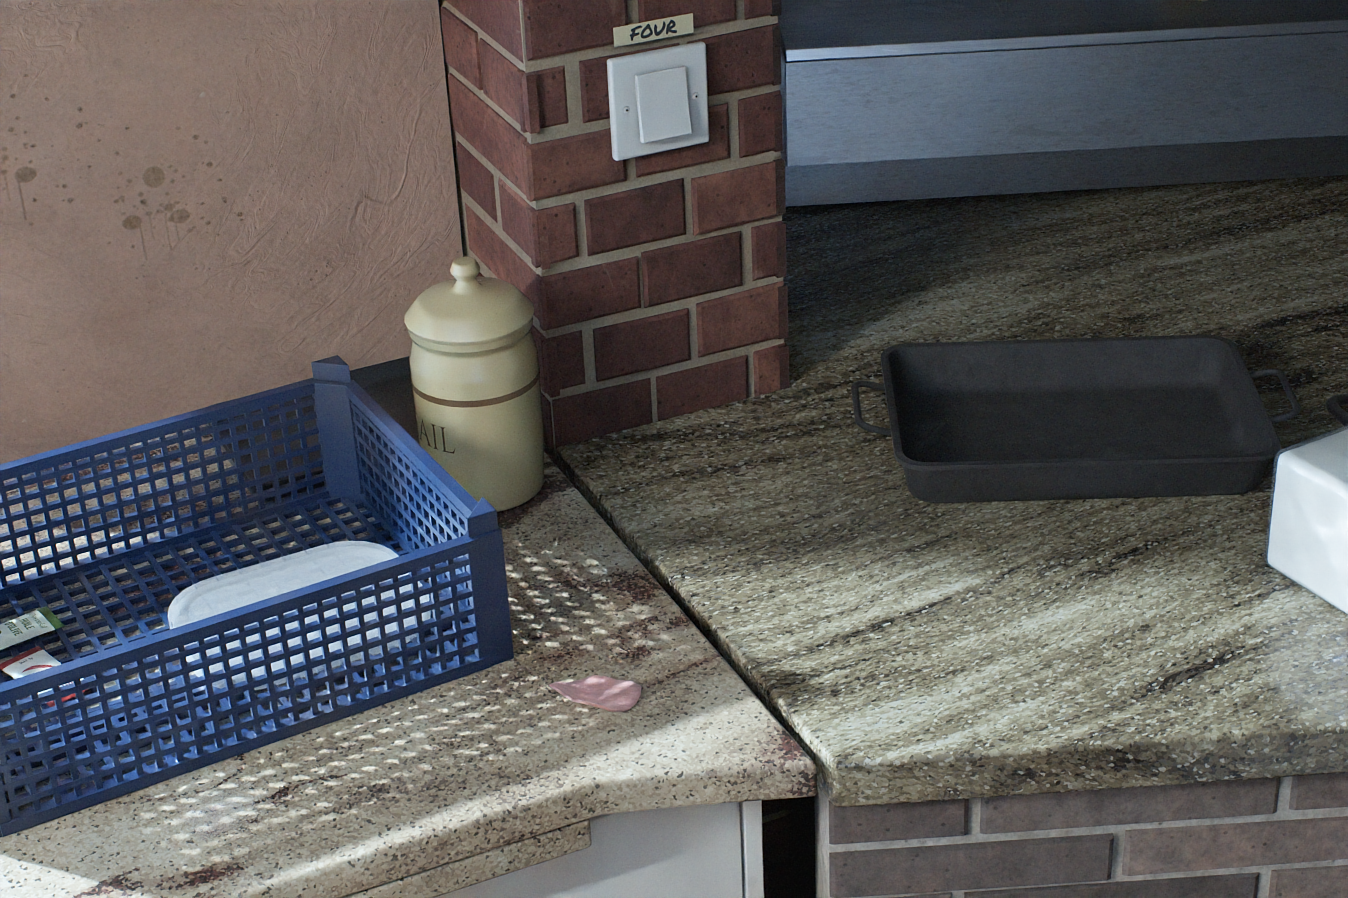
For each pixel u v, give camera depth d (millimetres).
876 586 1709
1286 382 1871
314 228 1951
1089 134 2006
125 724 1495
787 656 1631
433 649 1657
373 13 1887
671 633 1663
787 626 1666
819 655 1631
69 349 1903
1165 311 2105
